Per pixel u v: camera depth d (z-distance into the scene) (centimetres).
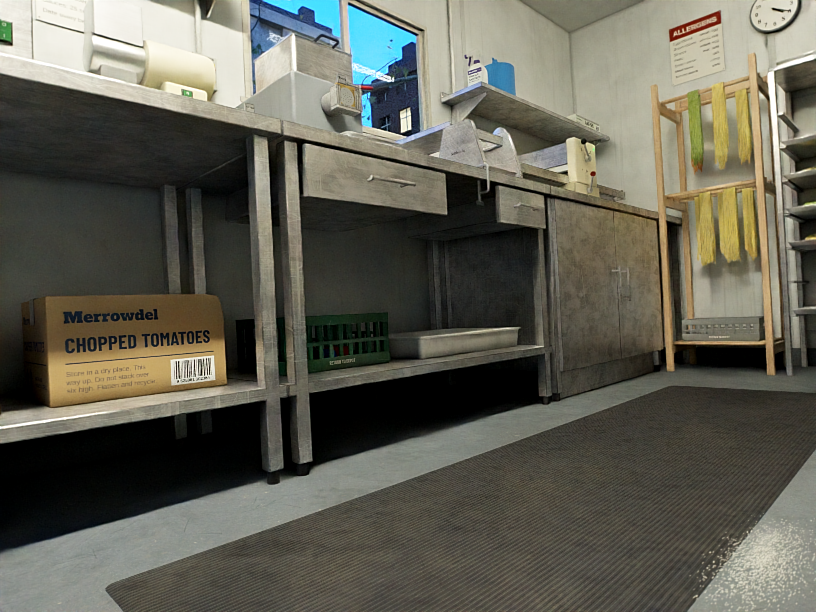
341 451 160.4
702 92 290.4
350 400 231.5
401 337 191.5
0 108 107.0
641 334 280.8
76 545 99.1
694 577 76.0
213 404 120.7
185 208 185.1
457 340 199.1
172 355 131.2
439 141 224.7
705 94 316.9
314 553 90.8
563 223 228.7
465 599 73.8
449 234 231.1
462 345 201.2
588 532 93.4
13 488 137.1
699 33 321.7
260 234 130.7
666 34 336.1
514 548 88.8
